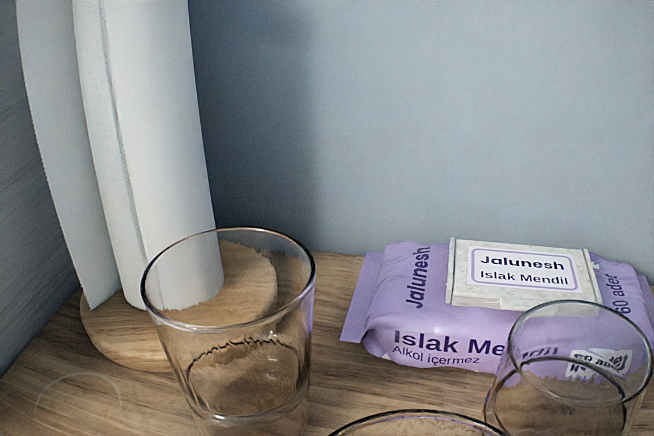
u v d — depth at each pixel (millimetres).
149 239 324
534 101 345
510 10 318
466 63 344
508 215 392
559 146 356
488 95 351
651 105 321
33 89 284
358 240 435
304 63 371
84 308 355
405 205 409
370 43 353
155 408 300
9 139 319
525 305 296
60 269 393
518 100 348
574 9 306
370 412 298
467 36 335
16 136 326
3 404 289
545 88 338
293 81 380
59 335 353
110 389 311
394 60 355
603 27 306
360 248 438
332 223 432
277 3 353
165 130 294
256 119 402
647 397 286
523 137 360
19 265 344
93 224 341
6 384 305
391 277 341
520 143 362
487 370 311
